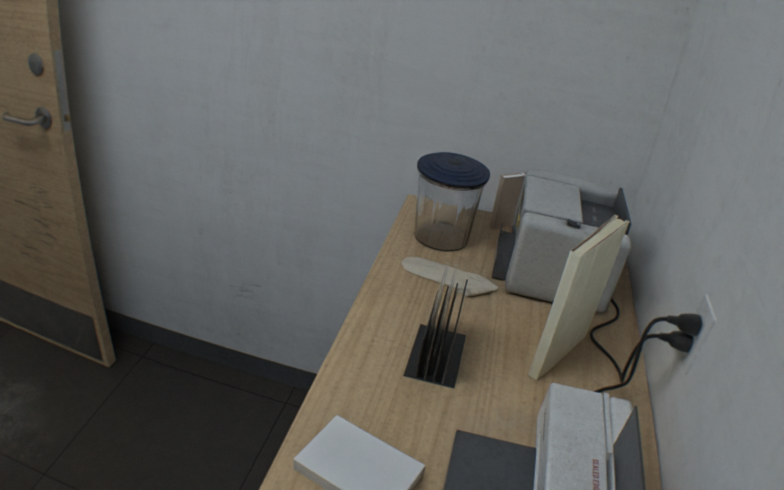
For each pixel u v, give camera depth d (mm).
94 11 1525
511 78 1356
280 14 1411
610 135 1362
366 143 1533
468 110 1422
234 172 1679
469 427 871
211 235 1819
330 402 884
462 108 1423
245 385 2045
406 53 1388
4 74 1477
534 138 1415
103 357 1980
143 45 1543
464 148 1474
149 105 1637
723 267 795
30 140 1568
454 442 819
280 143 1595
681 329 824
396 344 1017
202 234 1827
